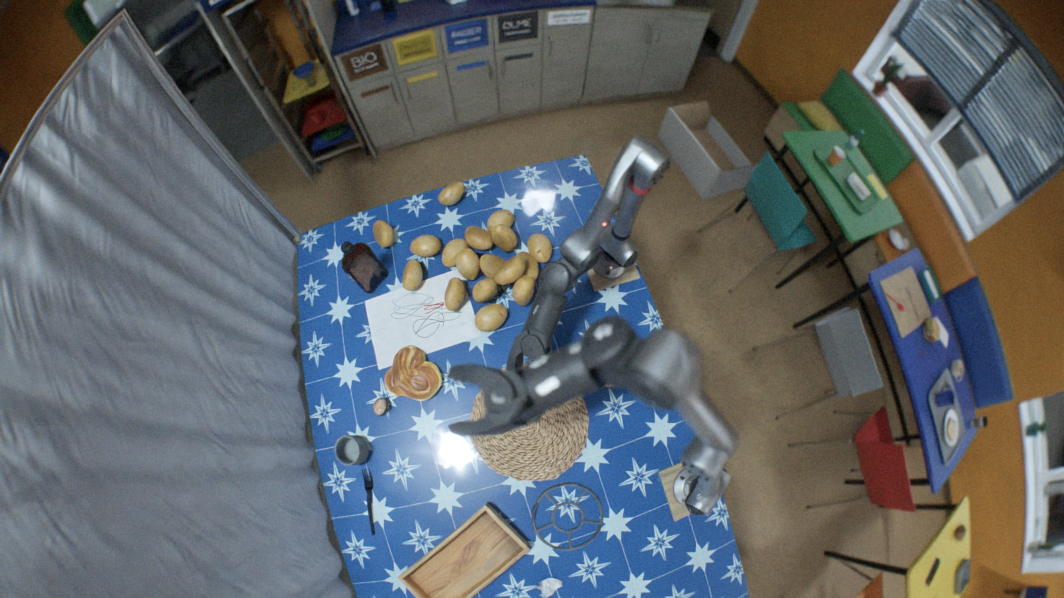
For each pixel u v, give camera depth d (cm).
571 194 112.9
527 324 77.4
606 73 221.8
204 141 59.6
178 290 49.7
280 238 95.5
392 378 87.8
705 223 218.7
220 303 62.3
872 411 175.7
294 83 176.0
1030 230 71.4
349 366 92.7
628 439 88.1
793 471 165.4
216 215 64.6
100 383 26.3
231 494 48.2
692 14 181.3
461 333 96.8
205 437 47.2
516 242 102.3
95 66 20.9
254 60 141.9
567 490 83.6
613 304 100.5
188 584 28.3
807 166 147.3
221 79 293.9
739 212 223.2
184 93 294.9
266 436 68.0
